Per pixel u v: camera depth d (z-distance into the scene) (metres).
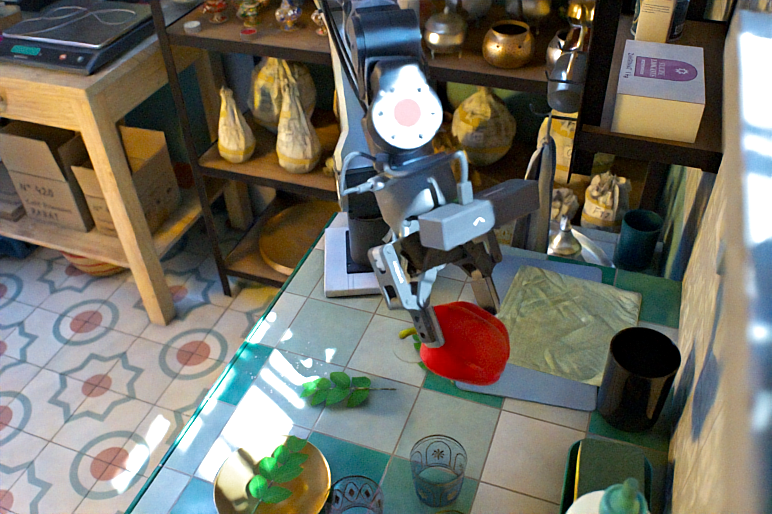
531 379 0.841
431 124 0.559
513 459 0.761
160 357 2.035
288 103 1.740
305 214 2.301
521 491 0.731
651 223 1.414
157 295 2.052
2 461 1.776
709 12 1.561
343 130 0.903
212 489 0.745
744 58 0.340
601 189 1.536
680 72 0.898
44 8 1.991
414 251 0.619
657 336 0.752
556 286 0.957
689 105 0.841
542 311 0.921
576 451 0.747
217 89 2.125
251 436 0.796
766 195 0.252
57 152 2.263
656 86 0.871
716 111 0.929
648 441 0.771
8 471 1.753
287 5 1.603
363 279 0.972
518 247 1.090
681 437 0.699
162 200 2.136
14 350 2.075
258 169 1.875
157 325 2.136
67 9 1.823
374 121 0.553
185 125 1.813
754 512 0.160
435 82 1.929
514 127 1.804
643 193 1.460
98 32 1.691
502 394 0.825
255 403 0.832
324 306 0.954
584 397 0.817
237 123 1.836
